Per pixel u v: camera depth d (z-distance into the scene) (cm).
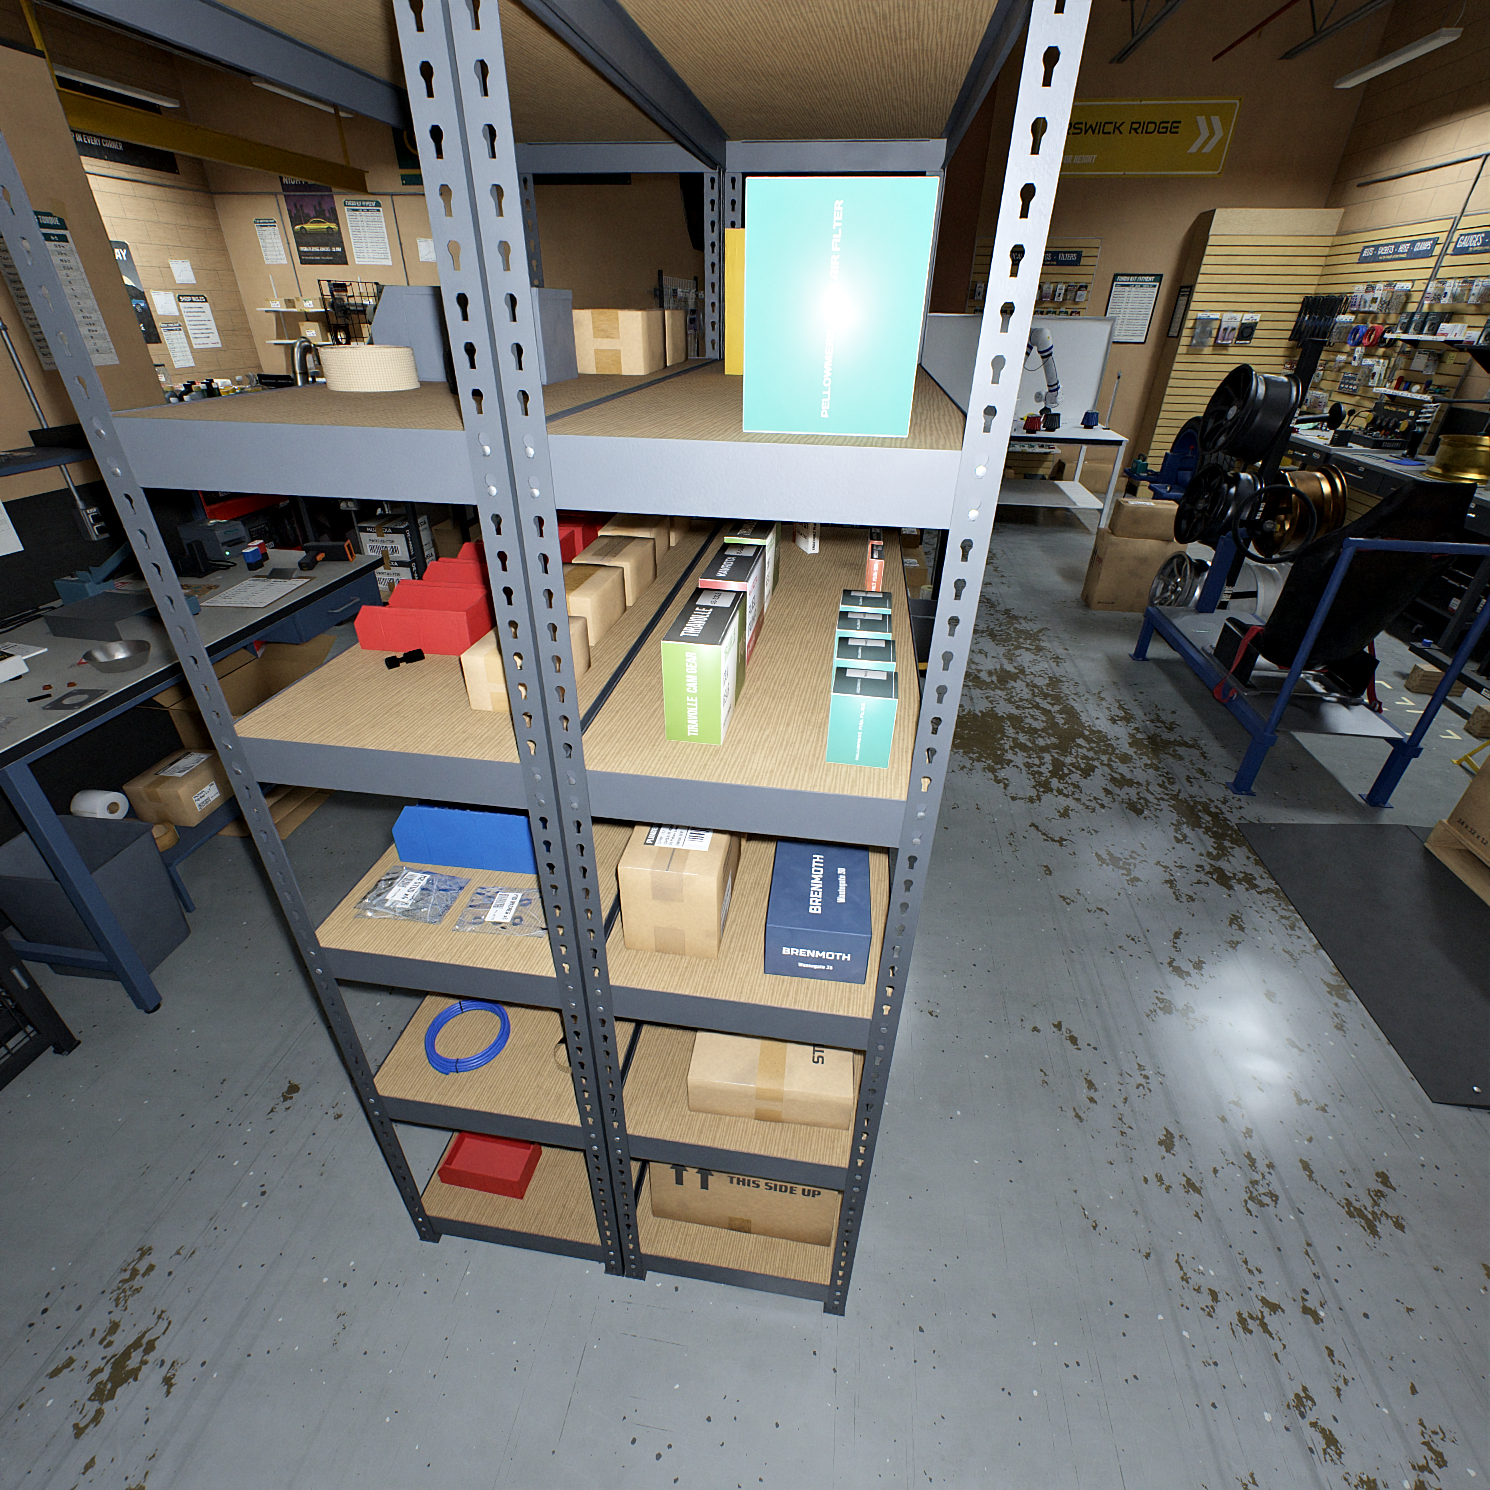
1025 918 248.0
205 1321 147.1
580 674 109.7
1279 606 307.9
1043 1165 176.5
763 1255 149.5
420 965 112.5
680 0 82.0
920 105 122.9
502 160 58.7
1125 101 684.3
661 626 129.1
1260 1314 150.9
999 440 63.7
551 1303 150.6
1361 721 306.7
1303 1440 134.1
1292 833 286.8
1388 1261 159.7
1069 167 713.8
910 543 542.6
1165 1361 143.9
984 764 331.5
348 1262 156.5
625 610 134.5
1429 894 253.0
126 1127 181.1
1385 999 219.4
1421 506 260.3
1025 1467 130.4
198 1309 148.8
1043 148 53.5
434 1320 147.8
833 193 62.9
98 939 194.4
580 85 114.9
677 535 173.0
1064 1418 136.2
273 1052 199.7
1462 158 536.9
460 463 71.9
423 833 127.2
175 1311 148.5
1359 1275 157.3
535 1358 142.8
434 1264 156.4
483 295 64.0
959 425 80.0
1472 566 500.0
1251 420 387.8
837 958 107.0
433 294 108.0
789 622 131.7
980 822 294.0
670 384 115.6
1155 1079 196.7
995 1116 187.0
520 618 79.4
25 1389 137.6
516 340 65.3
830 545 174.5
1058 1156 178.4
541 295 107.1
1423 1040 206.9
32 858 215.2
